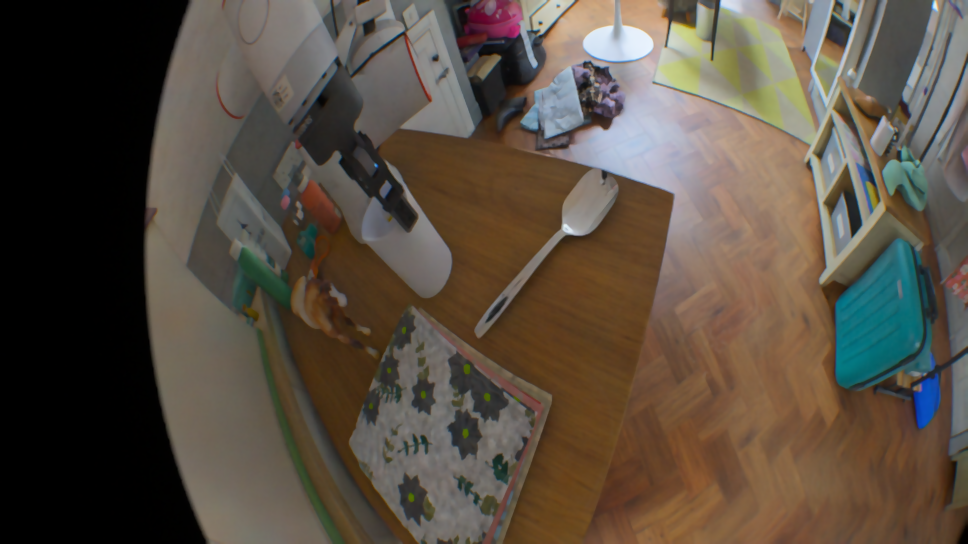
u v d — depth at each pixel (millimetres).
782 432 778
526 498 237
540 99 1700
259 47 63
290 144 573
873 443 597
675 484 783
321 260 402
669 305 1072
